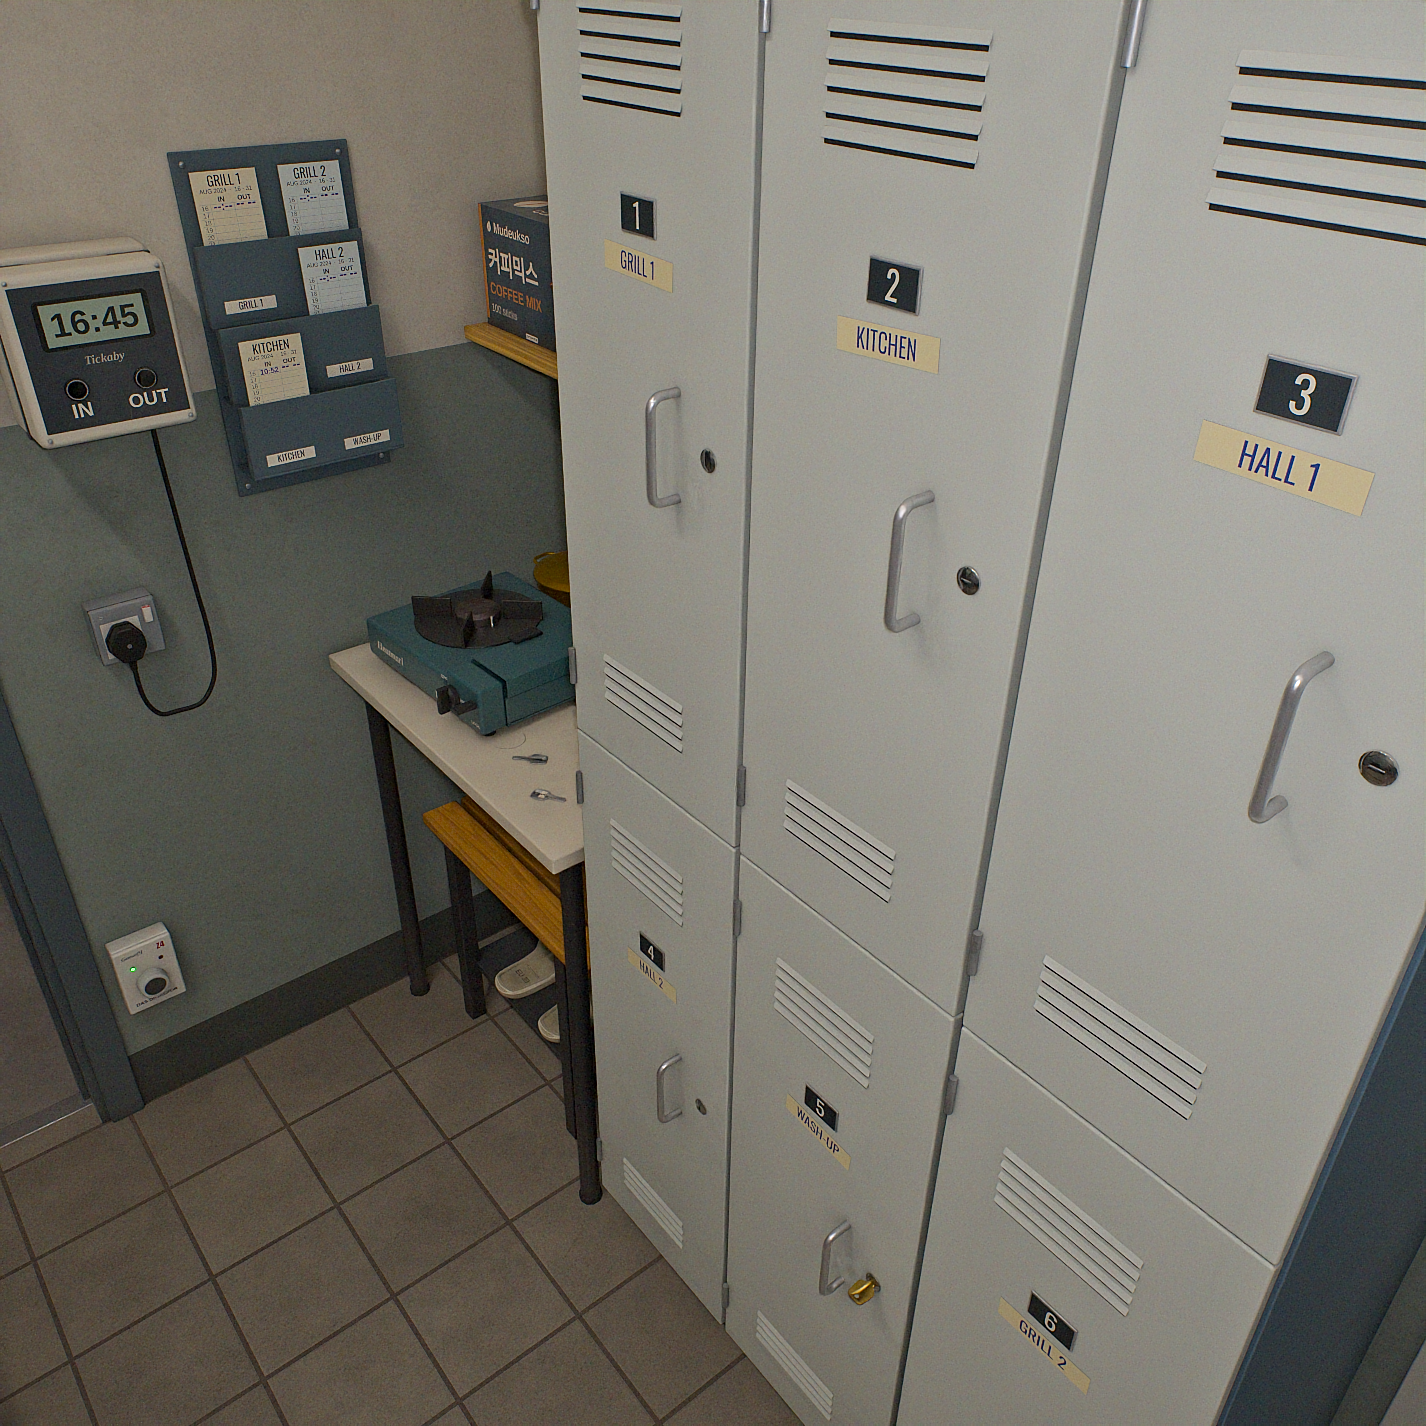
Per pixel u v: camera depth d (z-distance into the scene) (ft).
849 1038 4.002
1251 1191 2.871
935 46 2.514
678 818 4.407
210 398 5.660
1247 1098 2.788
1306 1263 3.054
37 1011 7.709
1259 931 2.611
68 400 4.915
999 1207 3.665
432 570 6.804
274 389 5.596
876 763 3.425
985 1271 3.834
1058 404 2.580
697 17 3.017
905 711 3.257
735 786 4.043
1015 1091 3.425
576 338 3.897
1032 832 3.038
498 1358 5.879
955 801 3.221
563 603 6.709
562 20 3.428
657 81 3.196
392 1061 7.395
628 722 4.461
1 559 5.394
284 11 5.189
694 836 4.359
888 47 2.607
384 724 6.781
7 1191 6.626
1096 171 2.339
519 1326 6.012
